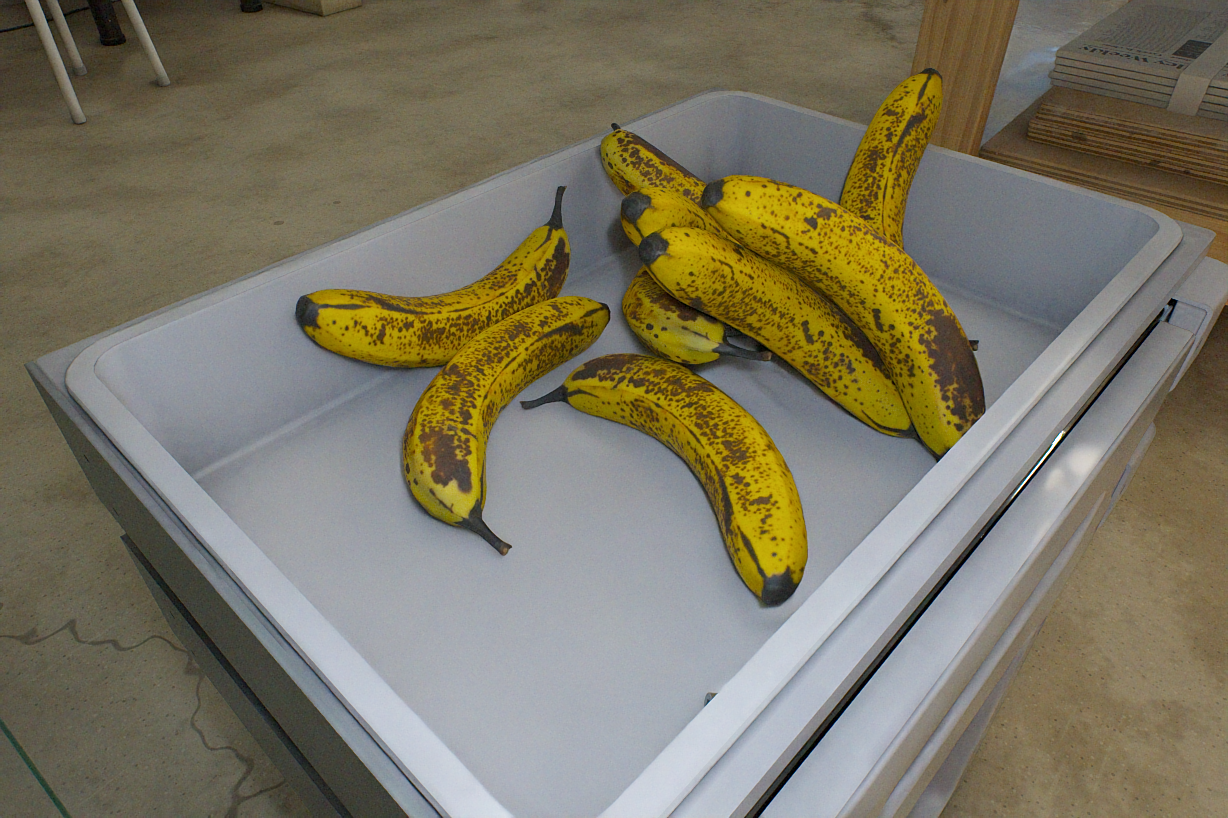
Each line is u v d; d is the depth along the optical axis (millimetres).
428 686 320
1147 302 384
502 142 1640
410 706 314
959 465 295
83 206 1436
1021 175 481
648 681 321
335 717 226
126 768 663
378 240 431
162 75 1893
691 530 381
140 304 1193
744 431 374
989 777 653
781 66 1986
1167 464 923
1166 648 742
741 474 357
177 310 377
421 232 449
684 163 590
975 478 297
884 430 417
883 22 2265
